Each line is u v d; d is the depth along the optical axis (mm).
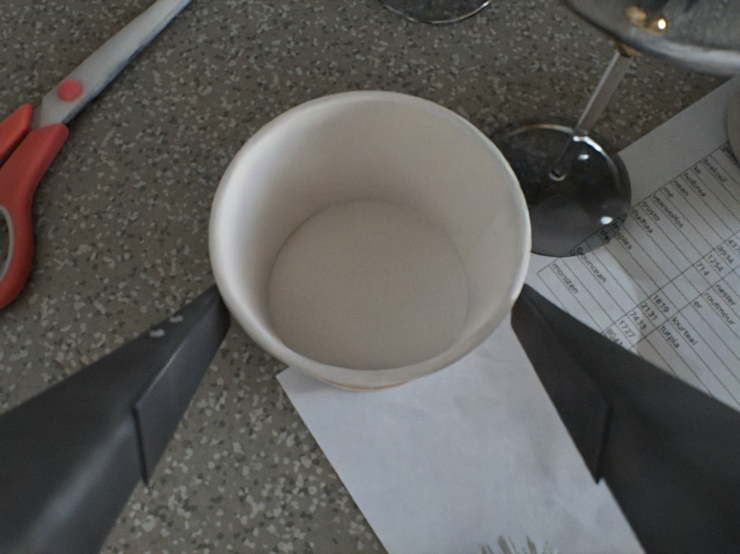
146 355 136
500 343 242
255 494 223
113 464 106
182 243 256
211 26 294
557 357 144
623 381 121
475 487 224
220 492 223
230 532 219
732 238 258
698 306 248
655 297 249
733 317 247
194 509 221
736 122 264
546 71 287
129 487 113
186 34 292
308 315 237
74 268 252
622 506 108
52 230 257
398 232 249
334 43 291
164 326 153
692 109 280
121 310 246
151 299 247
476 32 294
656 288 250
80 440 102
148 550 216
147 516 220
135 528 219
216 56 288
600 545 218
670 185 267
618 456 110
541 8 299
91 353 240
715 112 280
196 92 281
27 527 82
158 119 276
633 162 270
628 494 106
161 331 148
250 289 209
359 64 287
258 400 234
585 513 221
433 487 224
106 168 267
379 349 232
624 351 136
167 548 216
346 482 224
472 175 207
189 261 253
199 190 264
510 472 226
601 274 252
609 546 217
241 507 221
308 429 231
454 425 231
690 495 88
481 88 283
